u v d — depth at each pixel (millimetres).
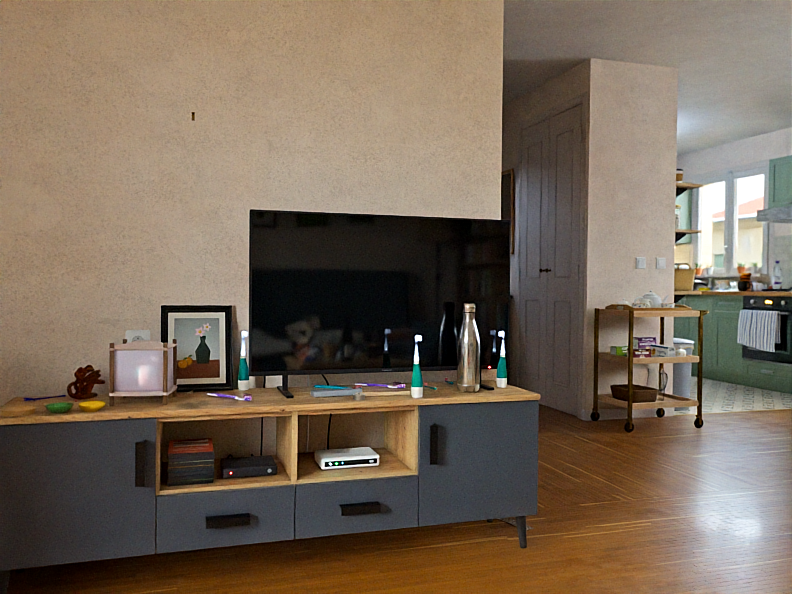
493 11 2770
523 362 5638
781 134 6827
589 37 4356
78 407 2051
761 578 2206
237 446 2497
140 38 2373
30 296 2286
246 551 2377
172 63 2406
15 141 2264
